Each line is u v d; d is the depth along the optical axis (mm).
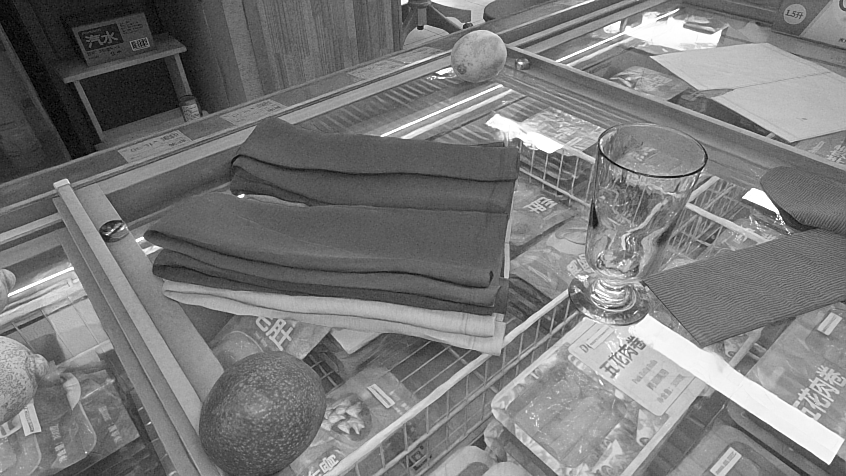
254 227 475
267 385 313
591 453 503
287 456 318
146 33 1803
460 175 539
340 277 418
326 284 416
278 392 313
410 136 857
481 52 757
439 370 820
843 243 510
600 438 520
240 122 727
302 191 543
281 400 311
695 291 465
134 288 485
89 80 2106
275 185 546
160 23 2197
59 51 1996
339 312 429
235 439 301
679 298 459
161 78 2279
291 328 710
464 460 566
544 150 948
